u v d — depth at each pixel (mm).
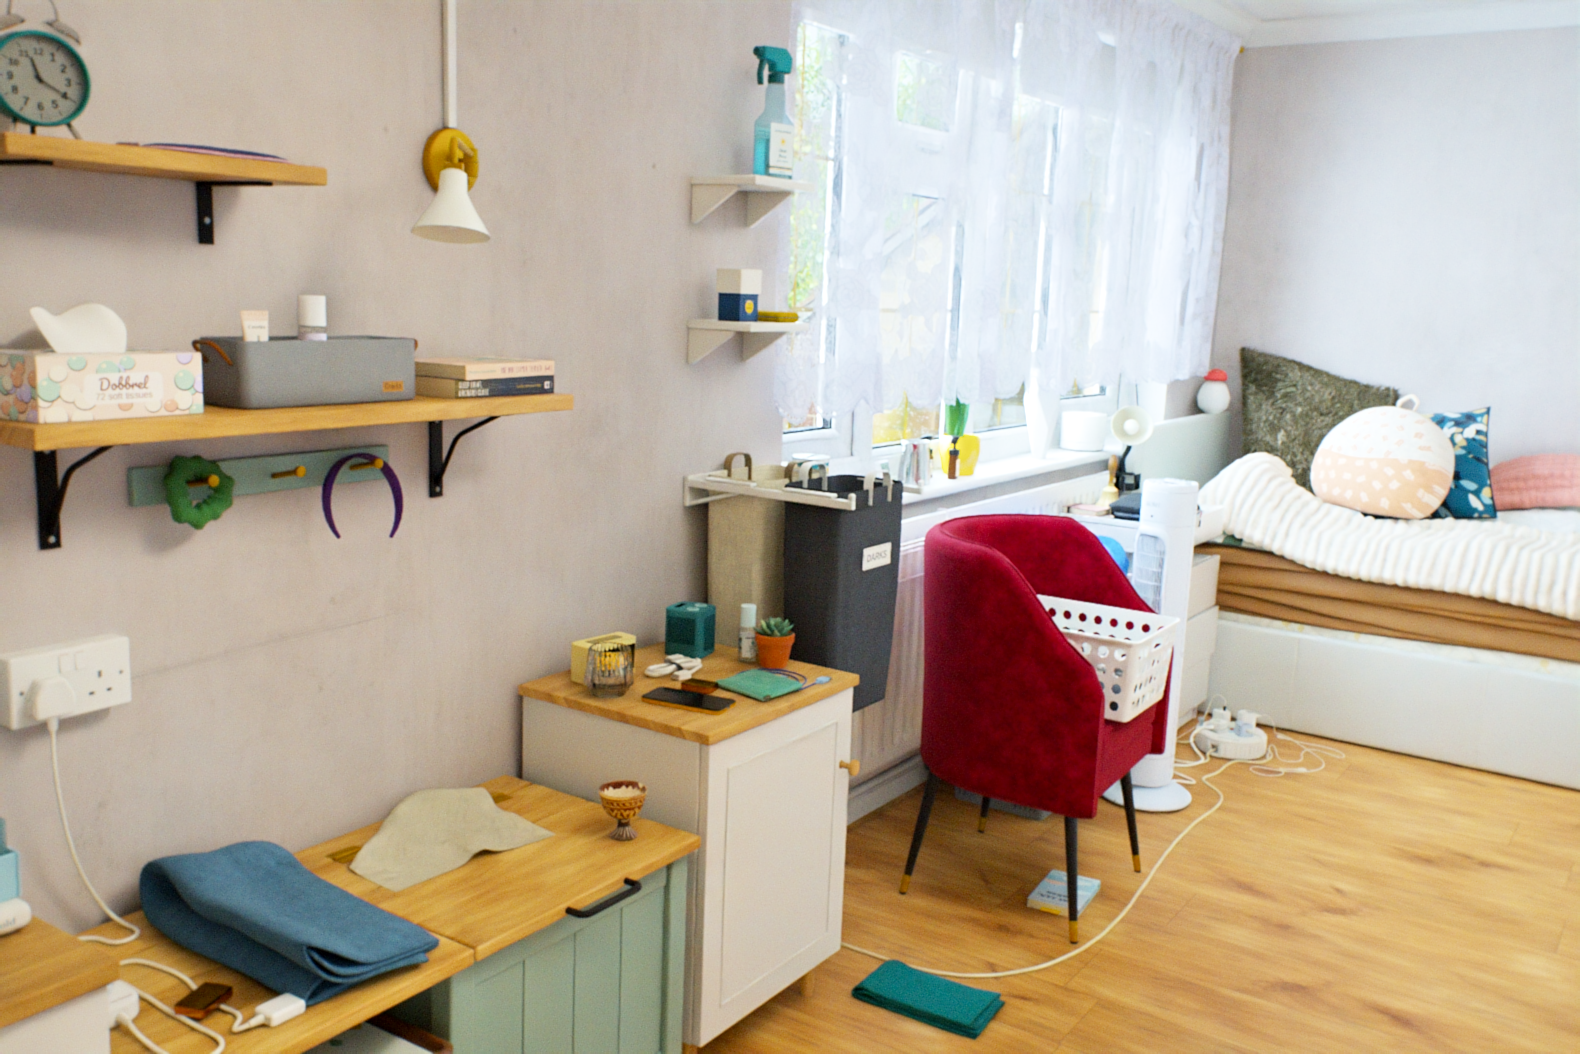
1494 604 3987
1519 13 4618
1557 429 4721
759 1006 2562
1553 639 3918
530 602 2393
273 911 1703
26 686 1654
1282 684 4302
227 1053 1513
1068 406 4622
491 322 2235
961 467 3727
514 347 2283
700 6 2562
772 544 2673
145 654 1814
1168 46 4306
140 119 1717
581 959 1987
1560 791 3890
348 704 2097
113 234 1707
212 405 1767
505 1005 1867
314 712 2047
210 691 1900
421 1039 1759
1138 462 4502
